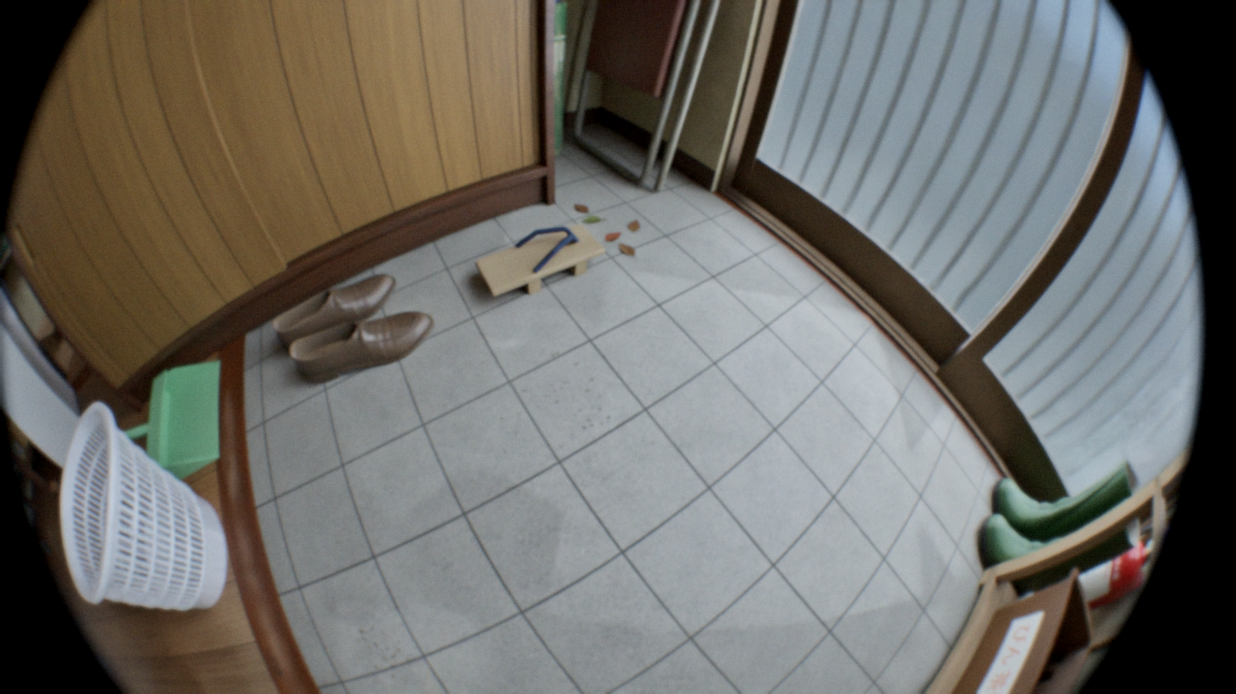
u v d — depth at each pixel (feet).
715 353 2.018
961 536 1.239
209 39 0.650
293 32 0.981
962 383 1.732
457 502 1.437
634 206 2.857
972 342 1.598
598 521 1.439
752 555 1.343
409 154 1.926
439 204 2.222
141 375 1.175
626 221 2.722
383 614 1.064
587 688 0.974
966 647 0.694
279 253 1.716
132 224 0.788
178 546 0.846
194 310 1.397
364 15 1.166
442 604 1.145
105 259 0.681
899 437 1.691
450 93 1.803
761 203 2.926
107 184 0.521
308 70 1.186
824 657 0.987
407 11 1.289
